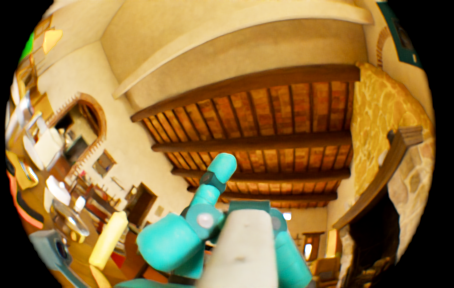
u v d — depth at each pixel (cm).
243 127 362.7
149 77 347.6
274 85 227.6
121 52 305.0
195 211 5.1
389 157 43.8
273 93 273.7
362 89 136.4
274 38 196.0
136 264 133.1
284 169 415.5
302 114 277.6
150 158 541.8
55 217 8.2
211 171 11.2
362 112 150.7
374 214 82.2
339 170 314.9
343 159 300.4
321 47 167.0
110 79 366.6
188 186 738.1
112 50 304.4
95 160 320.0
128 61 324.7
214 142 402.7
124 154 431.2
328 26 129.2
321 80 183.4
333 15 86.7
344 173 297.0
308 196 443.7
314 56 186.3
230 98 316.9
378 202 62.7
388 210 54.6
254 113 318.5
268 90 267.2
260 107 307.5
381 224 59.5
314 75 184.0
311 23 143.5
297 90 247.4
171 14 206.0
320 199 407.2
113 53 312.7
